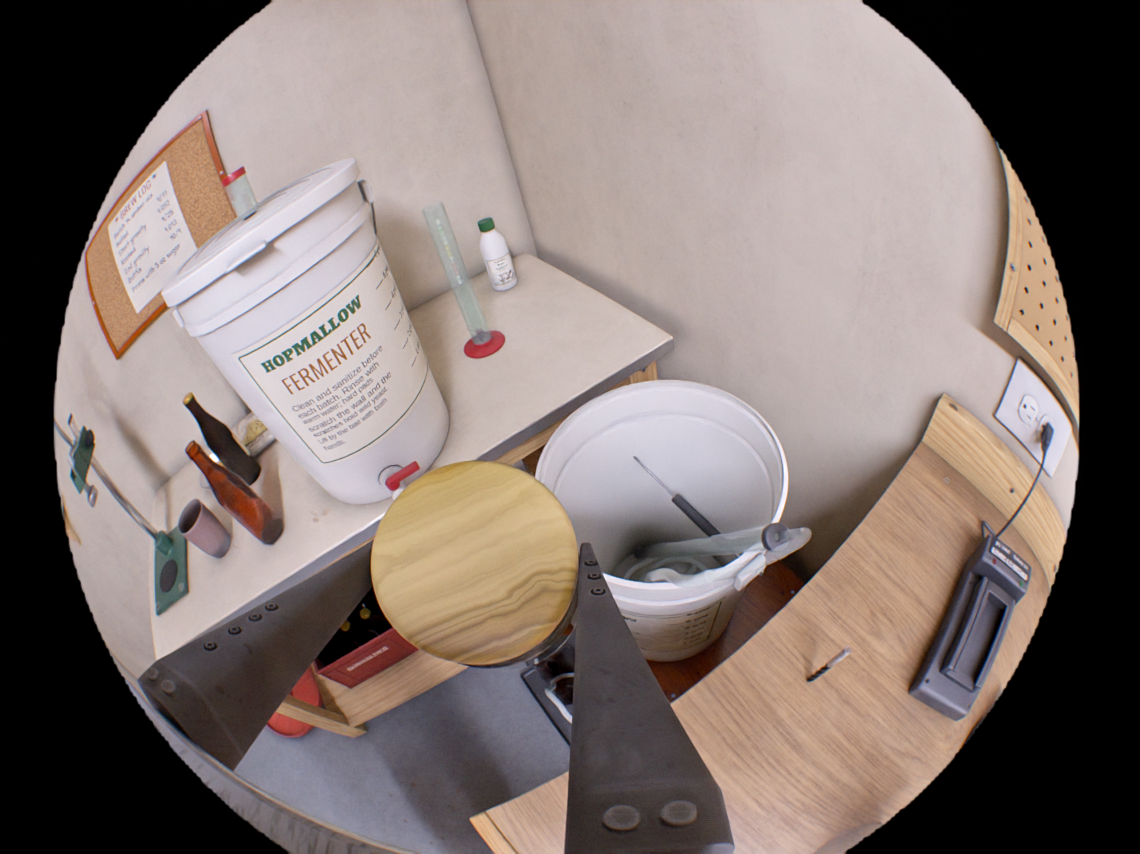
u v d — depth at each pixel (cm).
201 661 5.5
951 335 34.7
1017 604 24.4
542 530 12.9
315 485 73.0
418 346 65.8
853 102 29.3
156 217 55.0
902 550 35.7
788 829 20.9
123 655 84.0
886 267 38.8
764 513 59.7
